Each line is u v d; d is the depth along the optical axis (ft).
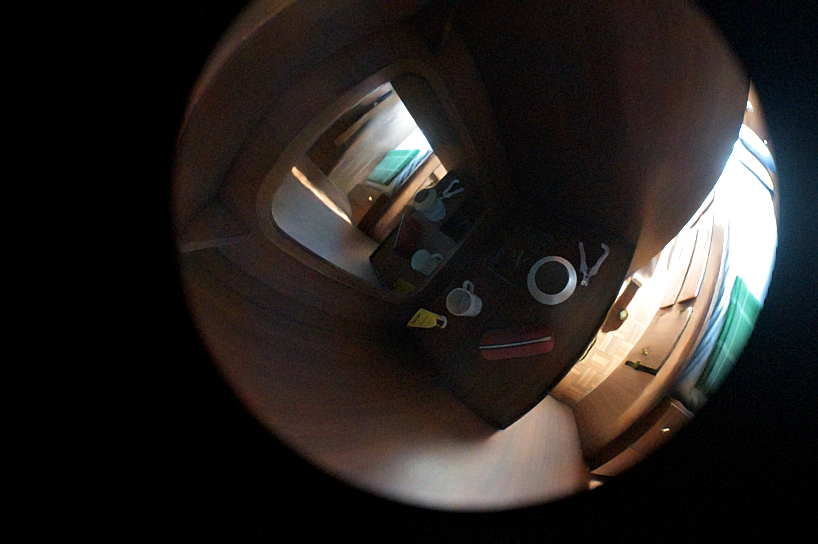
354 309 1.147
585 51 0.573
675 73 0.259
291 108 0.473
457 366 1.308
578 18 0.426
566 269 1.116
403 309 1.581
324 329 0.770
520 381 1.032
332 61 0.515
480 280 1.874
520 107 1.249
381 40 0.632
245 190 0.378
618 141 0.854
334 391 0.374
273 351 0.250
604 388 1.233
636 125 0.672
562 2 0.390
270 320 0.384
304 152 0.603
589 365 1.843
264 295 0.459
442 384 1.118
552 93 0.960
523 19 0.611
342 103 0.646
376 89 0.753
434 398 0.860
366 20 0.393
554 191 1.781
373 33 0.573
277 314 0.471
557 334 1.215
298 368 0.314
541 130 1.296
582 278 1.442
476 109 1.343
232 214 0.306
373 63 0.685
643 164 0.796
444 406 0.808
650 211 0.953
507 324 1.461
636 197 1.006
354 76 0.652
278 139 0.479
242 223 0.375
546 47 0.704
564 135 1.170
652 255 1.167
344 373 0.564
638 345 1.446
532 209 2.191
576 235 1.741
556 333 1.225
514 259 1.845
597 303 1.225
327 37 0.315
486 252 2.071
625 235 1.362
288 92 0.417
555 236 1.845
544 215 2.067
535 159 1.623
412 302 1.642
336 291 0.991
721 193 0.854
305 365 0.375
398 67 0.758
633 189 0.989
